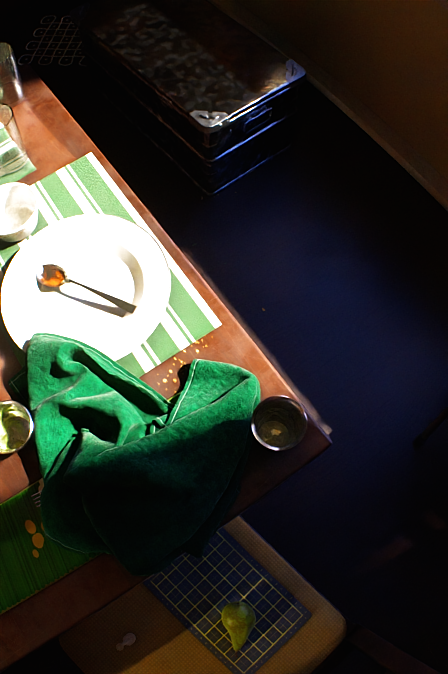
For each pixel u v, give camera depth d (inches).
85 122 77.67
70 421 30.18
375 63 67.56
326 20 69.86
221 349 32.44
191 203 72.00
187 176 73.43
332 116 78.06
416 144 70.82
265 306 66.49
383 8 59.93
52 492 28.10
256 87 61.93
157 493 27.07
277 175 73.76
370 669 51.31
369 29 64.30
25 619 26.73
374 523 57.11
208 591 37.71
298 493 58.41
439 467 59.26
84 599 27.23
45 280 33.64
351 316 66.04
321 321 65.79
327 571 55.31
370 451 60.04
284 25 78.25
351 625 37.95
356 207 71.90
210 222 70.88
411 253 69.36
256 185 73.10
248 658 35.89
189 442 28.78
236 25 66.52
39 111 39.64
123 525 27.17
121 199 36.30
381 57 65.88
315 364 63.81
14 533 28.35
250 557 38.62
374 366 63.71
